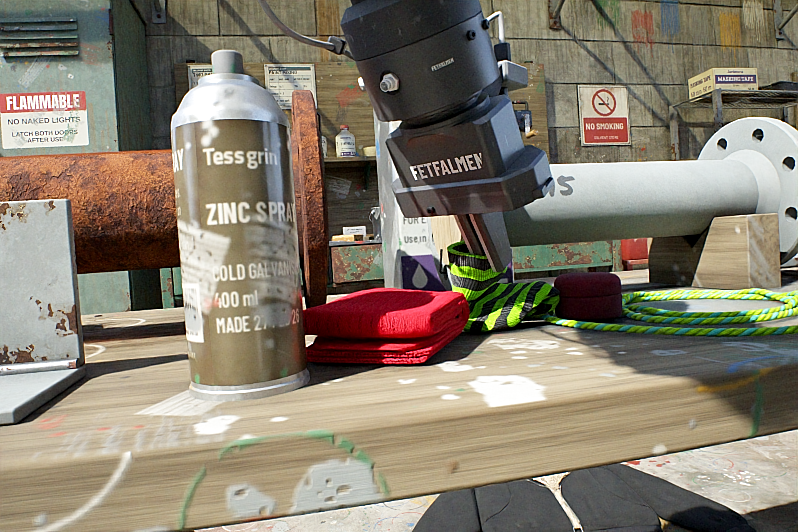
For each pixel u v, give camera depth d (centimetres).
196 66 244.7
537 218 56.6
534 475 24.8
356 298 39.3
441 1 31.0
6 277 34.0
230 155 27.3
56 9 187.5
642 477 174.7
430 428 23.7
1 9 183.8
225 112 27.2
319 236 46.1
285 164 29.4
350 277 202.4
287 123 30.1
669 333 35.9
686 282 66.5
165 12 245.4
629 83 294.2
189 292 28.3
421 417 23.7
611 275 43.5
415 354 32.9
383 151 75.7
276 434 22.5
